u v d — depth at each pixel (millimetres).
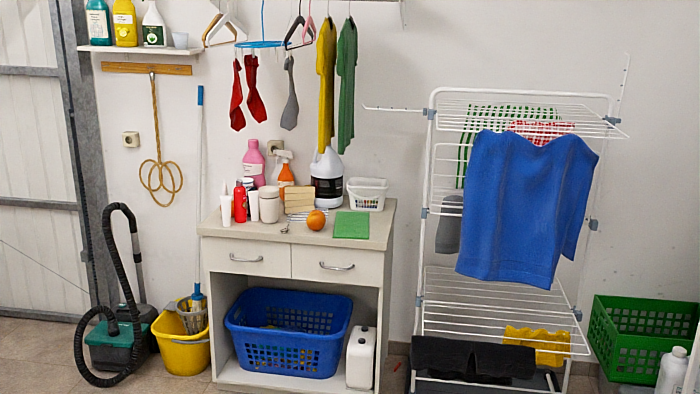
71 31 2654
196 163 2887
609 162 2569
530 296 2831
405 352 3031
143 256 3109
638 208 2613
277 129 2763
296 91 2690
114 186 3001
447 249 2575
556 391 2787
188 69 2722
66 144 2948
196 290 2946
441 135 2648
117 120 2880
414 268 2881
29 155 3002
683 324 2753
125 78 2803
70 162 2977
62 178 3015
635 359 2433
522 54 2483
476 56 2515
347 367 2560
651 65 2418
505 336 2265
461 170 2465
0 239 3190
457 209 2519
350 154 2746
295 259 2388
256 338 2629
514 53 2487
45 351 3015
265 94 2718
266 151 2808
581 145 1878
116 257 2717
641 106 2474
